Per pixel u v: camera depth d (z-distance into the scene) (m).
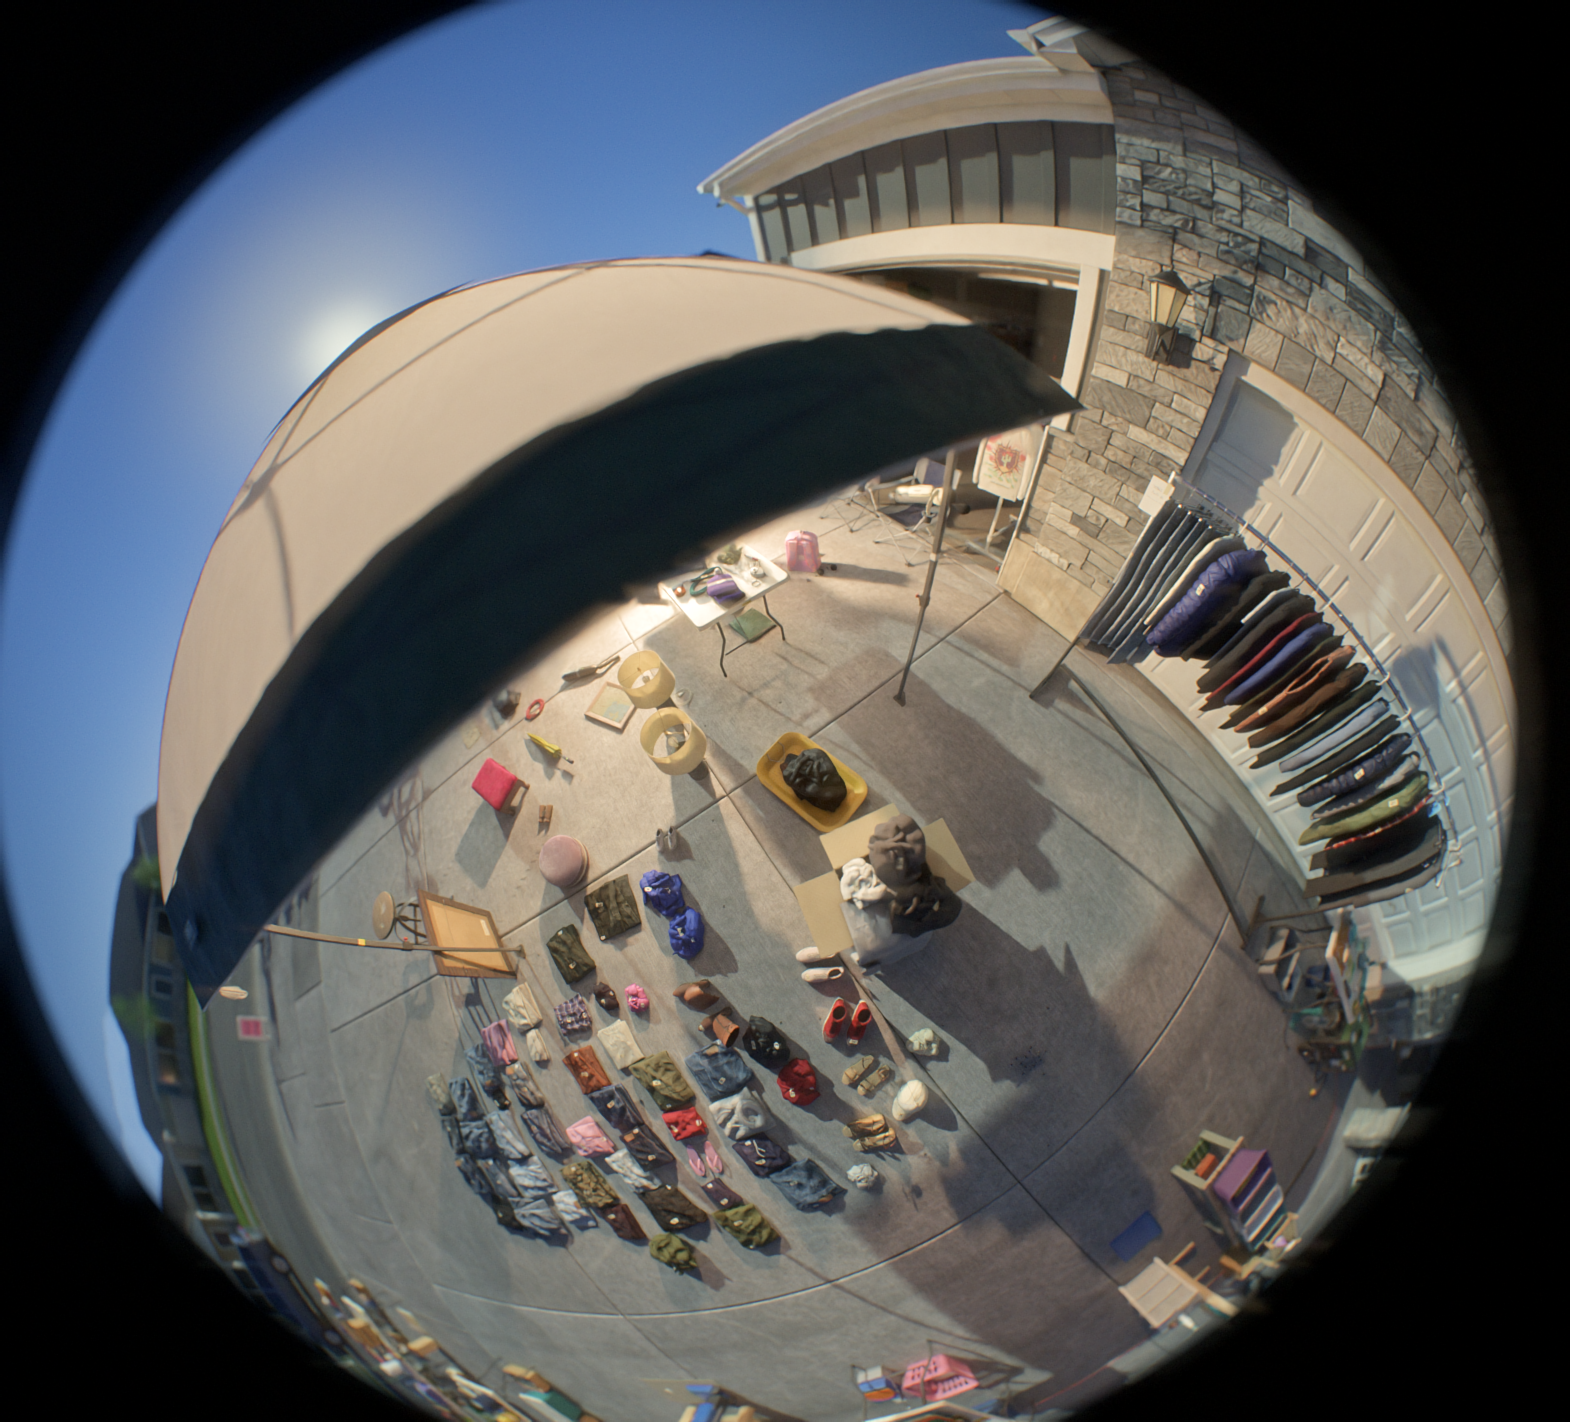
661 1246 0.761
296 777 0.365
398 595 0.411
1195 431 0.718
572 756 2.865
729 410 0.498
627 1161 1.180
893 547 3.430
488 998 1.884
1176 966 1.068
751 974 1.811
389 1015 1.794
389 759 0.409
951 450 0.555
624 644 3.433
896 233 1.149
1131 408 0.982
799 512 0.507
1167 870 1.397
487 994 1.902
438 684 0.428
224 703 0.329
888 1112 1.222
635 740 2.813
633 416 0.480
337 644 0.391
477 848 2.582
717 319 0.524
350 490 0.451
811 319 0.530
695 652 3.165
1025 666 2.432
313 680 0.377
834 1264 0.633
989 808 1.998
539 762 2.911
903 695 2.533
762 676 2.880
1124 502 1.411
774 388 0.510
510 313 0.553
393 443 0.476
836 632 2.965
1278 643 0.555
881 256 1.401
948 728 2.335
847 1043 1.472
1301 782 0.517
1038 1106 0.980
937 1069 1.298
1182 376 0.583
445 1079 1.497
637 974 1.902
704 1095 1.444
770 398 0.510
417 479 0.438
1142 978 1.142
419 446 0.465
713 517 0.496
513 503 0.451
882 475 0.528
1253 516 0.724
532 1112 1.360
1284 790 0.621
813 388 0.521
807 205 1.278
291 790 0.360
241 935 0.275
